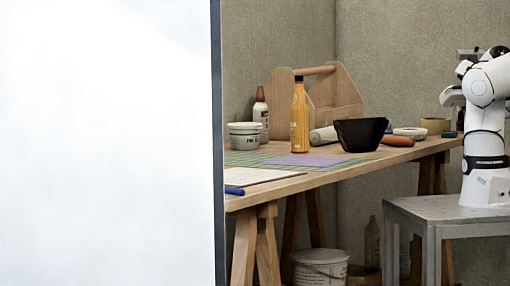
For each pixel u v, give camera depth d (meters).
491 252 4.683
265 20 4.451
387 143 4.008
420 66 4.750
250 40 4.371
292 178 3.360
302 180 3.321
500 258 4.668
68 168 2.289
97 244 2.274
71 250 2.305
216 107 2.122
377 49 4.829
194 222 2.167
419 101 4.766
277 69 4.187
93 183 2.265
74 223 2.295
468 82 3.507
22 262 2.366
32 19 2.297
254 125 3.968
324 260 3.949
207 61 2.122
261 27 4.430
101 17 2.220
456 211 3.536
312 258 3.985
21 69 2.321
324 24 4.822
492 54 3.888
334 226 4.962
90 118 2.253
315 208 4.520
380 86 4.838
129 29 2.193
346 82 4.485
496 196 3.586
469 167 3.603
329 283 3.968
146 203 2.212
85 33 2.240
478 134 3.581
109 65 2.222
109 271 2.267
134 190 2.222
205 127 2.137
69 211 2.298
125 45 2.201
